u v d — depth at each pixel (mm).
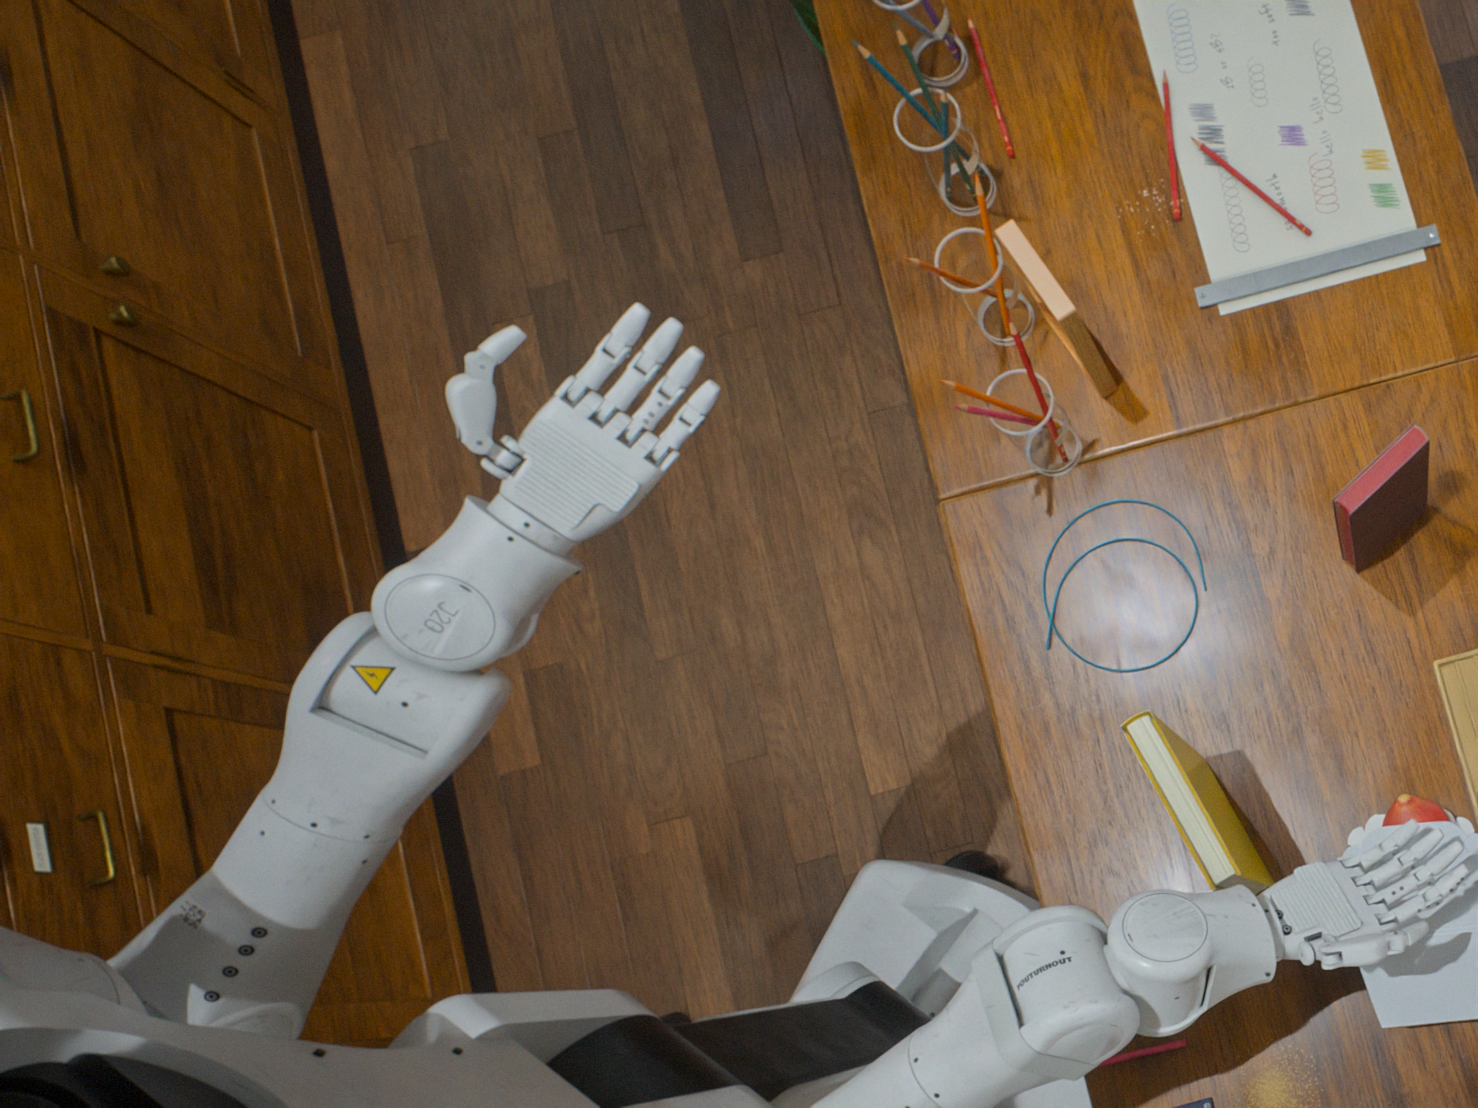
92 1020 570
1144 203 1177
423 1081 718
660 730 2048
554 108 2150
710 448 2092
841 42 1194
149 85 1796
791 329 2111
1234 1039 1104
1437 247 1171
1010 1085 755
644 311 782
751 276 2120
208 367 1754
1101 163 1181
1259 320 1166
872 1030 1300
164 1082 577
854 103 1188
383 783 783
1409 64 1188
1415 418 1156
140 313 1669
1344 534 1064
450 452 2094
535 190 2137
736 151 2141
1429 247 1171
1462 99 2141
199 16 1926
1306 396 1159
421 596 750
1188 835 887
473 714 789
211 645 1637
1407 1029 1104
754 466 2088
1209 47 1190
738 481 2086
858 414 2096
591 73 2156
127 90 1756
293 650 1772
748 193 2134
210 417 1742
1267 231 1173
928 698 2050
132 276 1673
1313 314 1166
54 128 1619
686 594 2069
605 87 2153
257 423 1820
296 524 1840
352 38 2165
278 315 1917
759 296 2117
